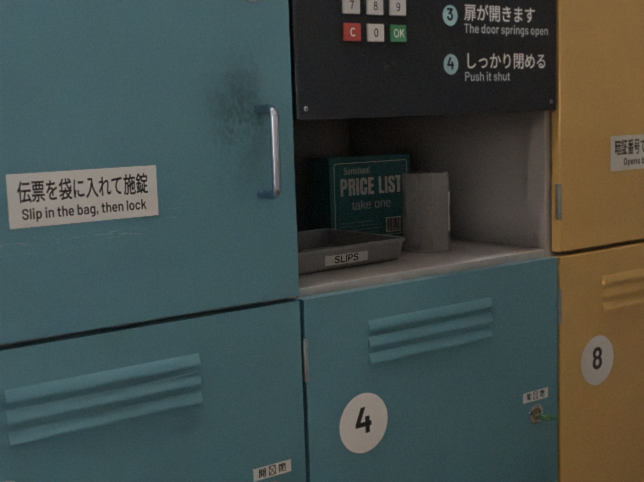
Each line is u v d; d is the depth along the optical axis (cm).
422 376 121.1
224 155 101.8
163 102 97.2
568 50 131.6
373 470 117.7
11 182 89.0
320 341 111.3
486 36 122.4
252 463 107.3
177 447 101.5
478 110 122.7
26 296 90.7
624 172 140.9
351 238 137.9
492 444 129.6
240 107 102.4
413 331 119.3
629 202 142.2
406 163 151.7
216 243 102.2
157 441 100.1
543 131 133.0
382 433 118.0
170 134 97.9
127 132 95.2
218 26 100.1
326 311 111.4
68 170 92.0
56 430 93.2
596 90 135.7
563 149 132.7
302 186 163.4
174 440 101.3
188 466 102.5
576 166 134.6
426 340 120.9
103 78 93.3
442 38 118.1
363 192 147.9
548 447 136.3
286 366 108.8
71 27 91.0
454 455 125.6
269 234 105.9
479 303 125.5
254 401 106.7
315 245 141.1
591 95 135.1
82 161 92.8
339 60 109.4
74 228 92.9
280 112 105.4
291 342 108.9
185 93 98.5
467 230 147.0
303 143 162.8
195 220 100.5
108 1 92.9
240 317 104.7
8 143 88.5
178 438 101.5
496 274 127.2
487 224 143.5
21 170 89.4
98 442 96.3
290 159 106.7
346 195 146.4
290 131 106.4
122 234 95.8
